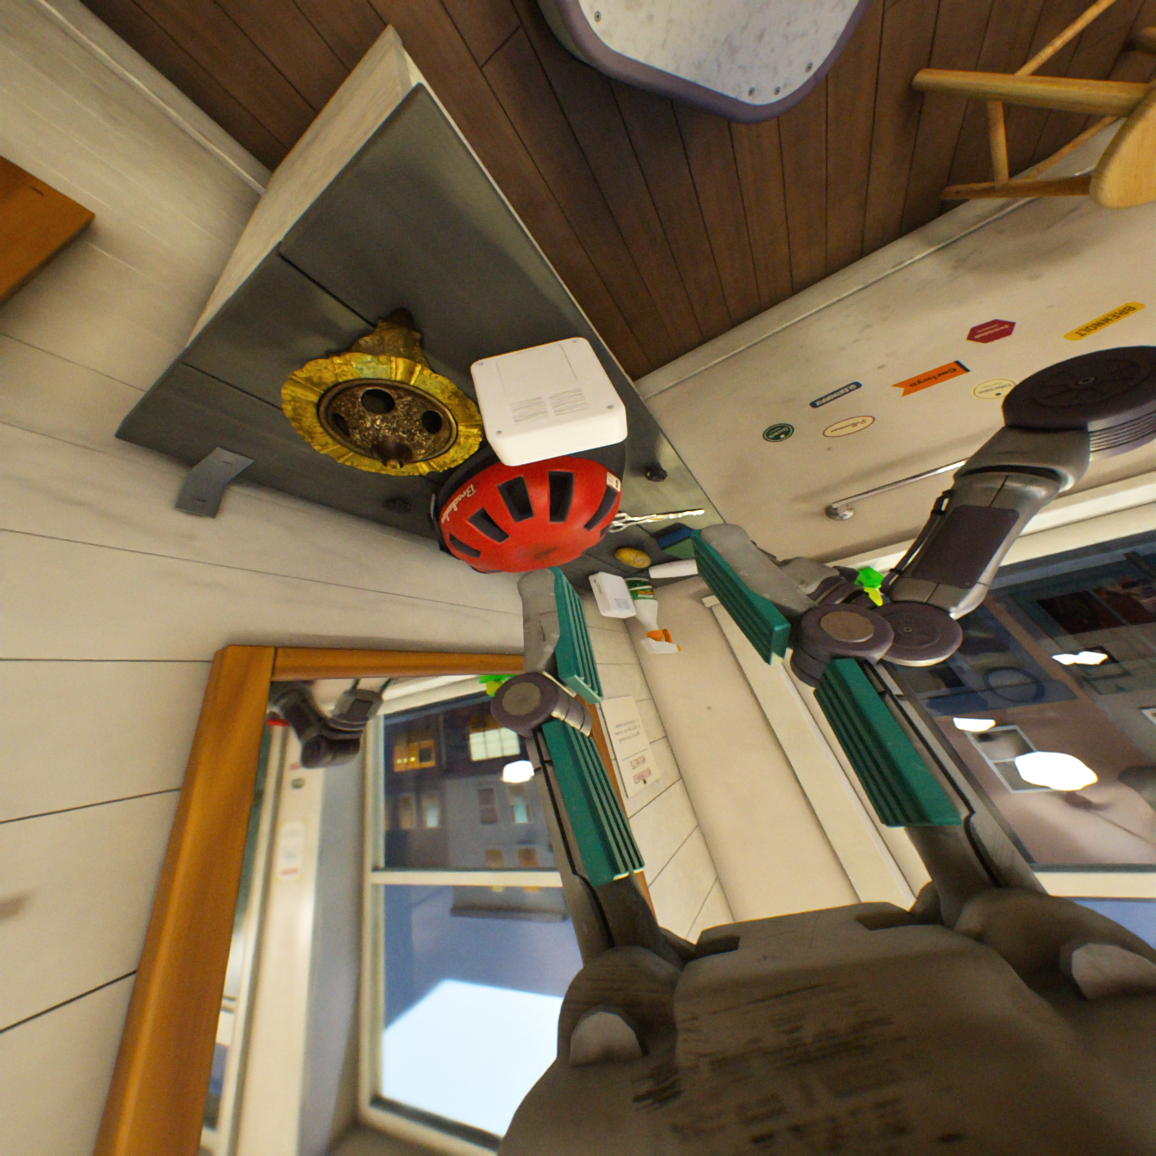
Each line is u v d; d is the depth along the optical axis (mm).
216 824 236
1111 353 324
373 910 288
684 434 1164
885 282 1018
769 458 1004
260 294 228
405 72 386
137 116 525
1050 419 331
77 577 260
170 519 320
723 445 1085
